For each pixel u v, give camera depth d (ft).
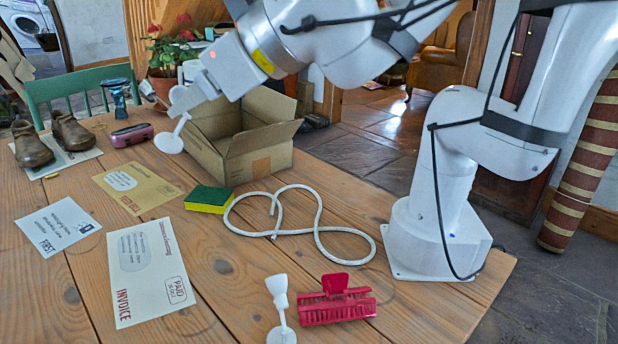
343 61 0.971
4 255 1.647
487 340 3.917
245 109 2.965
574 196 4.827
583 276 4.814
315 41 0.951
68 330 1.290
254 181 2.412
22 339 1.261
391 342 1.354
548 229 5.181
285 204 2.170
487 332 4.023
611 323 4.154
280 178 2.462
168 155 2.729
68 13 13.128
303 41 0.951
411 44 0.976
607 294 4.541
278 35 0.947
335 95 9.734
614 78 4.433
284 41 0.953
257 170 2.399
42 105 11.228
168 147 1.418
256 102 2.803
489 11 5.891
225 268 1.670
